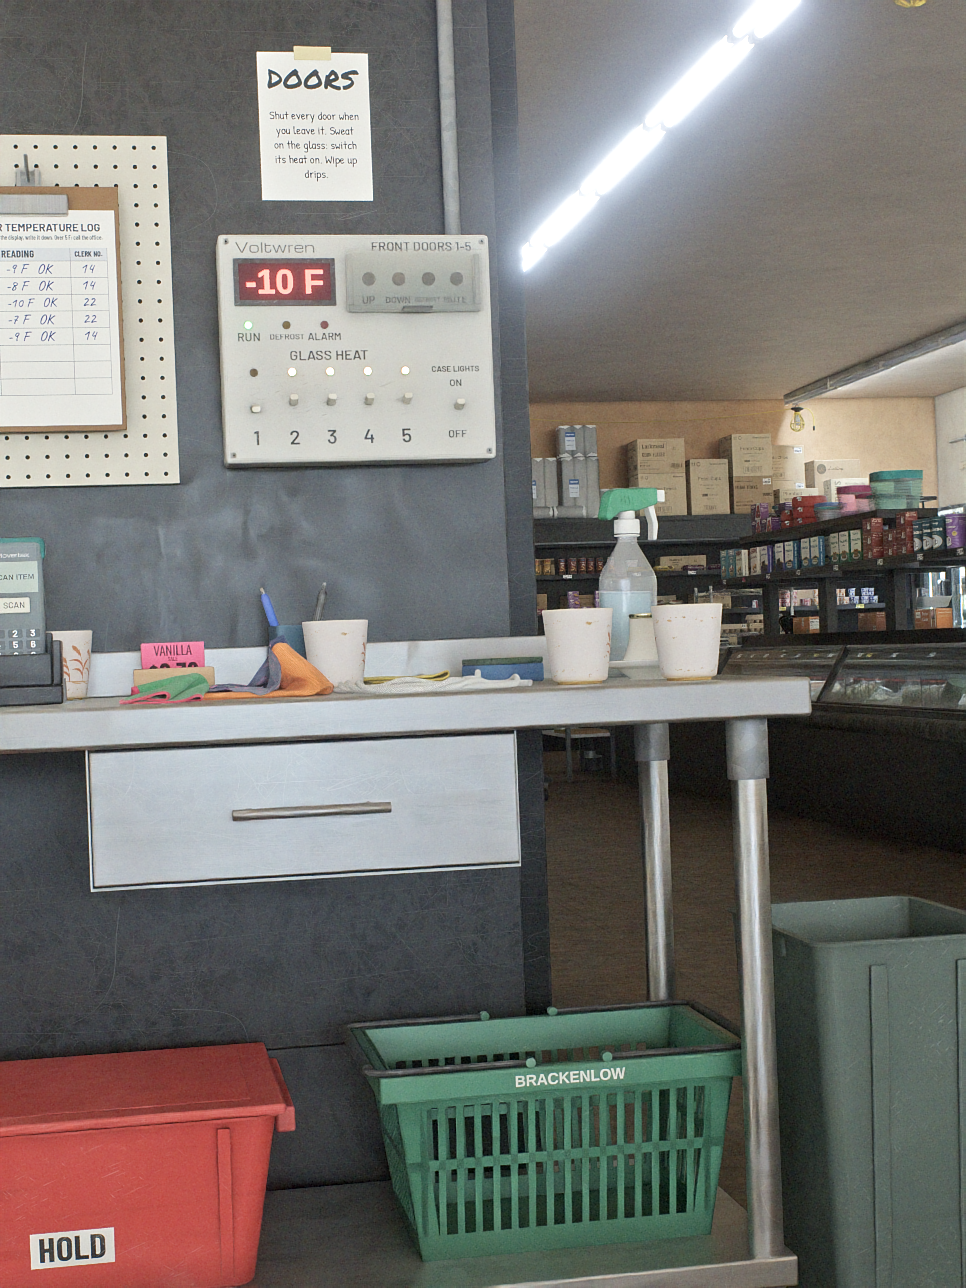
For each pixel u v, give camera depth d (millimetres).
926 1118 2359
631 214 10358
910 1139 2357
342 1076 2650
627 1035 2557
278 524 2640
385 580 2666
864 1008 2338
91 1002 2590
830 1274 2386
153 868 2082
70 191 2546
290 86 2645
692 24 7191
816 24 7248
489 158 2697
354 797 2122
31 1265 2145
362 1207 2495
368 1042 2422
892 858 8155
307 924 2643
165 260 2595
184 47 2622
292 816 2067
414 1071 2219
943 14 7187
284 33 2647
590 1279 2189
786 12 6779
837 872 7751
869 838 8978
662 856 2648
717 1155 2314
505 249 2786
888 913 2714
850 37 7422
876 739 8900
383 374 2597
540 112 8302
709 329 14325
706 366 16273
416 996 2669
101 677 2570
